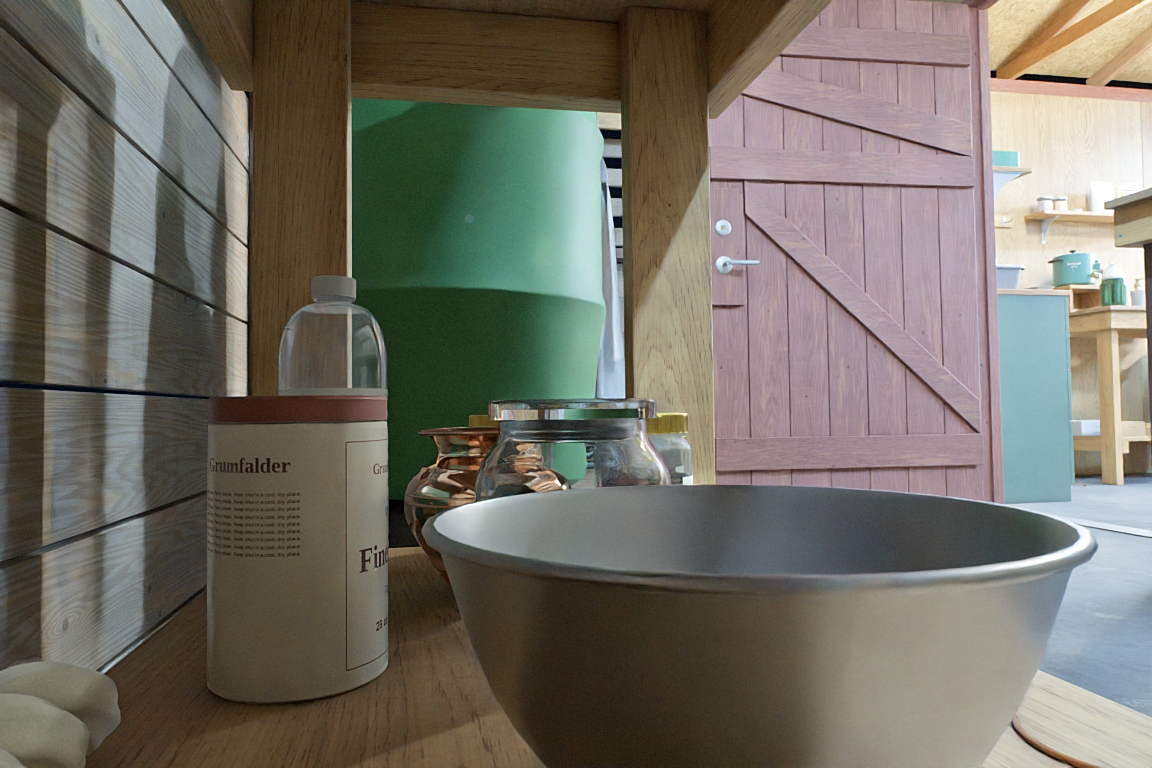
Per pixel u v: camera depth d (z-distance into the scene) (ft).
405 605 1.731
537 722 0.680
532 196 3.295
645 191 2.674
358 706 1.139
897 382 9.894
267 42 2.464
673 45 2.712
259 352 2.424
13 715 0.764
